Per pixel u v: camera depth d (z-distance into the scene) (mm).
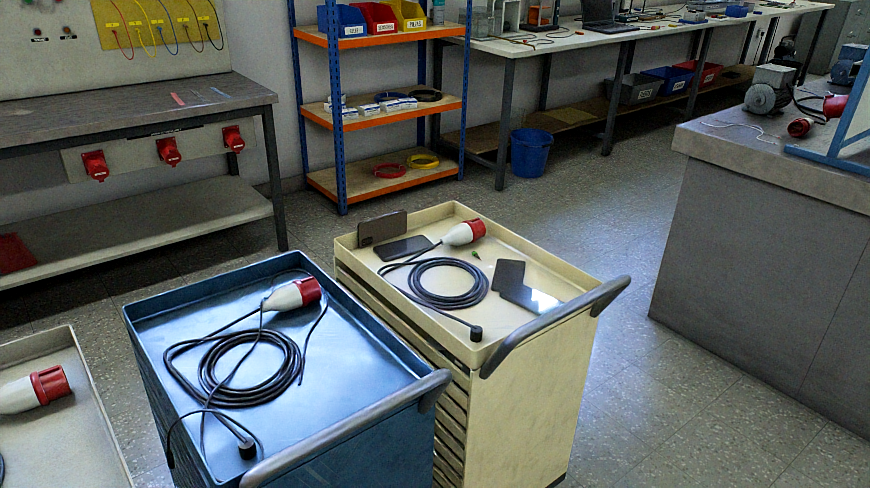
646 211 3452
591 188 3719
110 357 2209
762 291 2099
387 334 1149
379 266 1434
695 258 2273
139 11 2468
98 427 970
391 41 3017
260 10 2977
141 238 2558
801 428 2003
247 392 1032
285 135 3353
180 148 2420
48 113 2200
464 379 1150
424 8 3569
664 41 5351
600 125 4850
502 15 3519
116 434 1891
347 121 3093
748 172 1993
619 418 2018
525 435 1374
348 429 828
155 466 1789
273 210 2827
